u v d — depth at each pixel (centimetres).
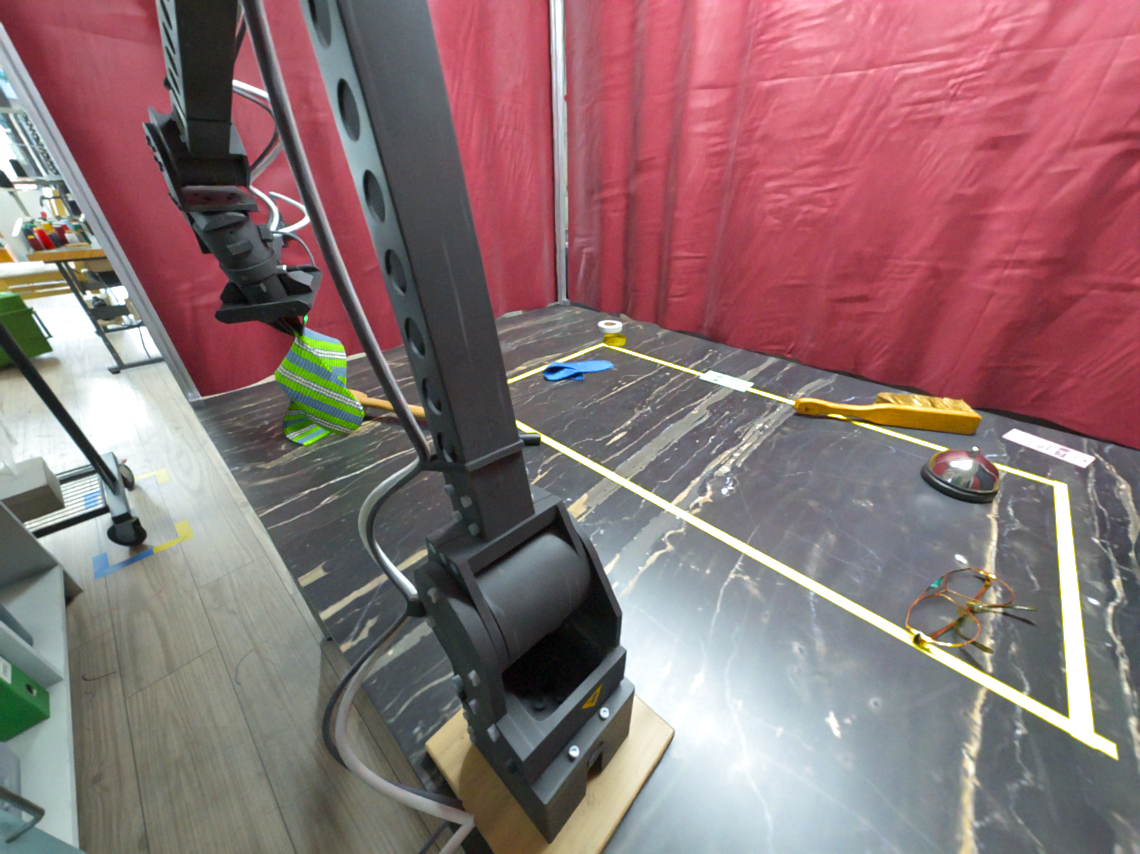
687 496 56.5
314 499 55.4
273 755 91.9
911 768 30.8
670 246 107.6
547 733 22.3
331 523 51.6
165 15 28.3
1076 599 43.2
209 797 85.7
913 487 58.6
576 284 138.9
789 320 97.1
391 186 14.8
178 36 27.8
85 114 59.0
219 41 29.0
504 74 102.4
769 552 48.3
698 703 34.4
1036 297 68.7
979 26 63.0
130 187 64.2
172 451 190.9
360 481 58.7
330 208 84.9
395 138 14.5
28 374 124.8
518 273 127.2
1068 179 61.8
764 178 87.6
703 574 45.5
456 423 18.4
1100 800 29.3
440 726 32.8
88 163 60.9
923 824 28.1
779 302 96.5
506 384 19.9
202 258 73.5
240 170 45.4
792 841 27.3
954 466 56.5
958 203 71.0
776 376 90.8
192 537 146.3
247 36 68.9
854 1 70.5
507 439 20.6
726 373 91.9
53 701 90.2
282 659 110.0
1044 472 61.9
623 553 47.9
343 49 13.5
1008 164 66.8
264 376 87.3
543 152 117.4
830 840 27.4
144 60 62.4
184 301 73.1
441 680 35.8
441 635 24.5
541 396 81.7
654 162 103.6
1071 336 69.3
